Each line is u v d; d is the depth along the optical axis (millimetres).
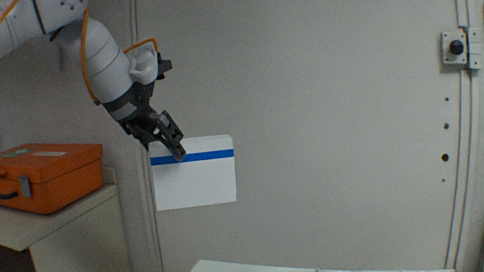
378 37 860
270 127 989
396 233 941
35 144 1195
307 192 993
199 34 995
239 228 1075
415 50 838
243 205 1056
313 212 999
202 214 1102
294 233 1028
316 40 908
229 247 1098
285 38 930
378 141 911
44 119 1228
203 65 1009
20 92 1247
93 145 1098
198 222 1112
